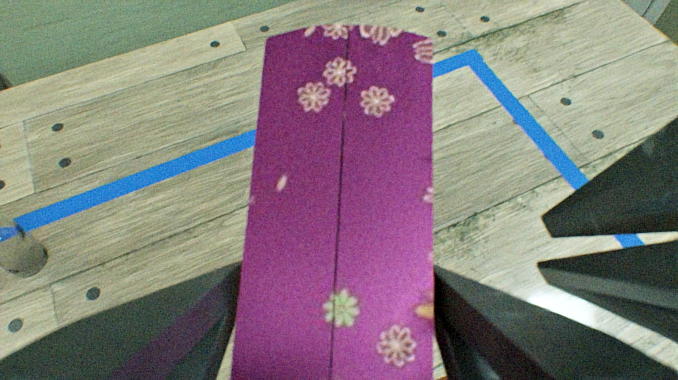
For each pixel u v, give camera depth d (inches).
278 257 5.02
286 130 5.41
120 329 3.46
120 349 3.14
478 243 20.31
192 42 27.05
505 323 3.65
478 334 3.95
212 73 25.73
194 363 4.51
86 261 19.94
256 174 5.29
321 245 5.02
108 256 20.06
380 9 28.51
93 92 25.04
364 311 4.80
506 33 27.34
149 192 21.73
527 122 23.81
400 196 5.10
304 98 5.51
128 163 22.60
